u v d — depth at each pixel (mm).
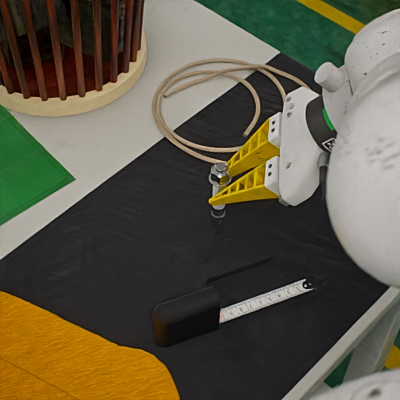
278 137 715
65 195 841
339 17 2230
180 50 993
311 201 843
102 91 916
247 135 902
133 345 730
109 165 869
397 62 350
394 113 270
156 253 796
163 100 935
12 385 698
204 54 989
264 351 729
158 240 806
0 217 819
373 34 508
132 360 717
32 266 782
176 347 730
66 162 870
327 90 632
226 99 938
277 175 690
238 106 931
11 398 690
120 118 915
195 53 990
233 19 2211
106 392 694
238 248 802
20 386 697
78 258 789
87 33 890
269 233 815
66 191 844
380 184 266
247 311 751
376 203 268
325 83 622
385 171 265
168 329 705
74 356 717
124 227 815
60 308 752
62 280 772
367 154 270
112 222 819
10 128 900
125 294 764
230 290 770
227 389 704
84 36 895
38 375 702
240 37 1012
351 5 2268
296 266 790
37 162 868
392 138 266
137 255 794
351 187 274
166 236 809
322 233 817
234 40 1008
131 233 810
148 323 745
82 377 704
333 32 2187
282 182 672
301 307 760
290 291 766
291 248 804
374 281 781
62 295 762
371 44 507
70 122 909
